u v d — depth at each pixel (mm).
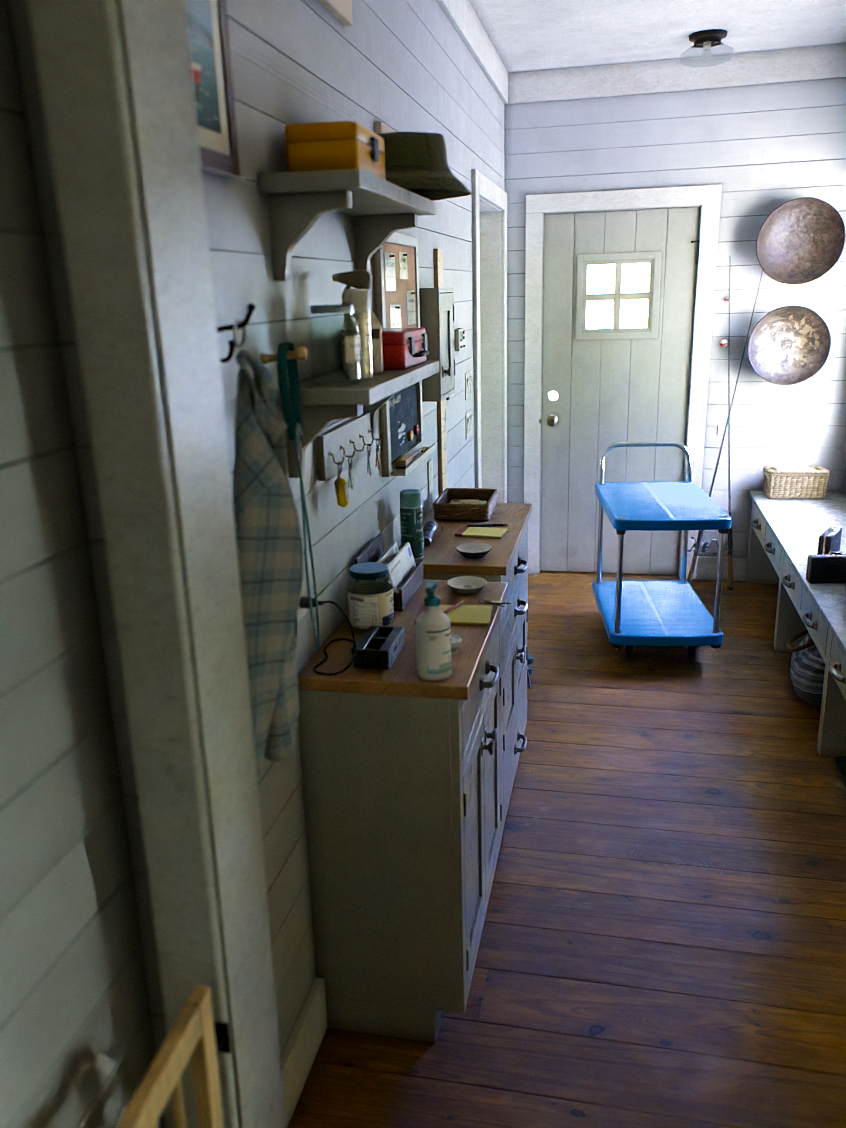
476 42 3811
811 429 5041
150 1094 1086
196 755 1201
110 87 973
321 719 1953
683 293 4974
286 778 1908
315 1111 1974
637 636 4036
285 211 1705
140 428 1079
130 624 1159
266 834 1809
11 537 1016
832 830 2916
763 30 4204
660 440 5220
